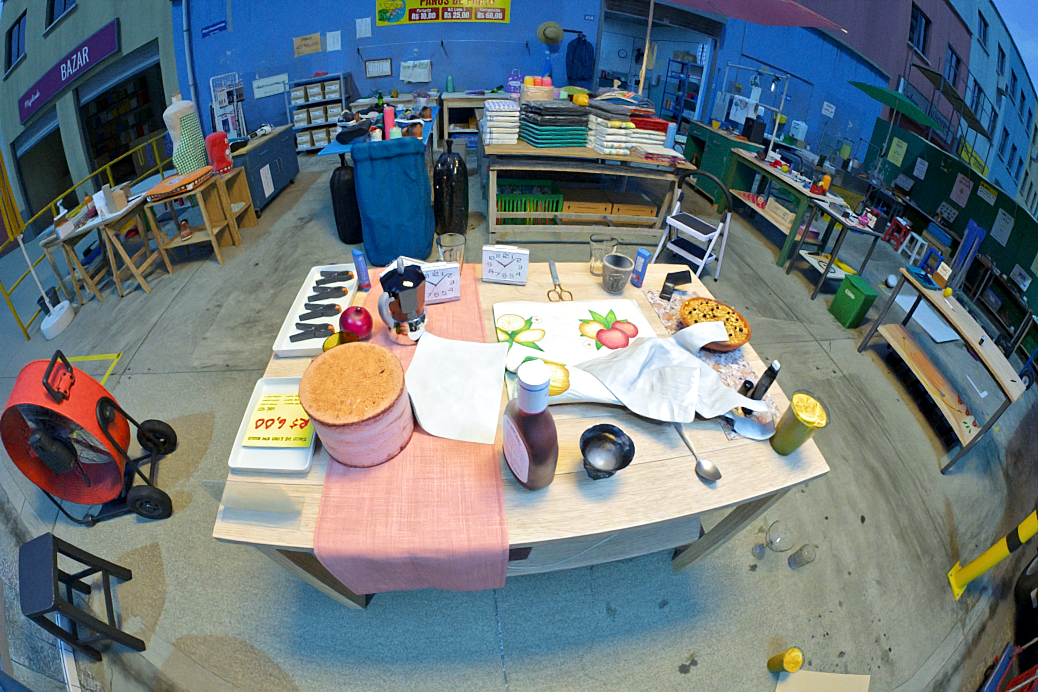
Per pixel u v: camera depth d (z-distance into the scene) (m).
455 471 0.619
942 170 3.781
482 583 0.644
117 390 1.491
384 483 0.590
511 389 0.760
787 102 5.126
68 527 0.839
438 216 2.679
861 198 4.175
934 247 3.509
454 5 3.967
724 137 3.339
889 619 0.809
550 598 1.077
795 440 0.609
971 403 1.712
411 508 0.563
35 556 0.410
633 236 3.017
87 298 2.158
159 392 1.533
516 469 0.580
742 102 3.470
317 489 0.570
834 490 1.329
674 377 0.705
